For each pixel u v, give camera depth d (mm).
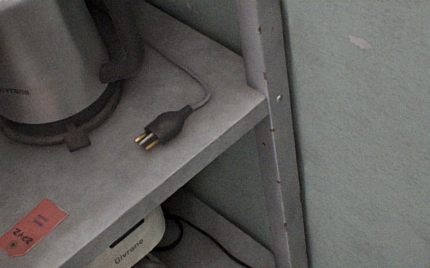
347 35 932
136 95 1072
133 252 1146
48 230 942
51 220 951
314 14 953
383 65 917
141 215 970
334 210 1186
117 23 940
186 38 1134
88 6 1210
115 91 1059
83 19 974
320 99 1046
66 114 1001
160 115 1014
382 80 934
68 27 951
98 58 1008
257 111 1040
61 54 957
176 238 1442
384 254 1157
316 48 989
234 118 1023
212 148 1009
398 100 934
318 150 1122
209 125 1020
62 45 953
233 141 1033
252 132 1227
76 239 930
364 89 968
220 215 1463
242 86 1058
